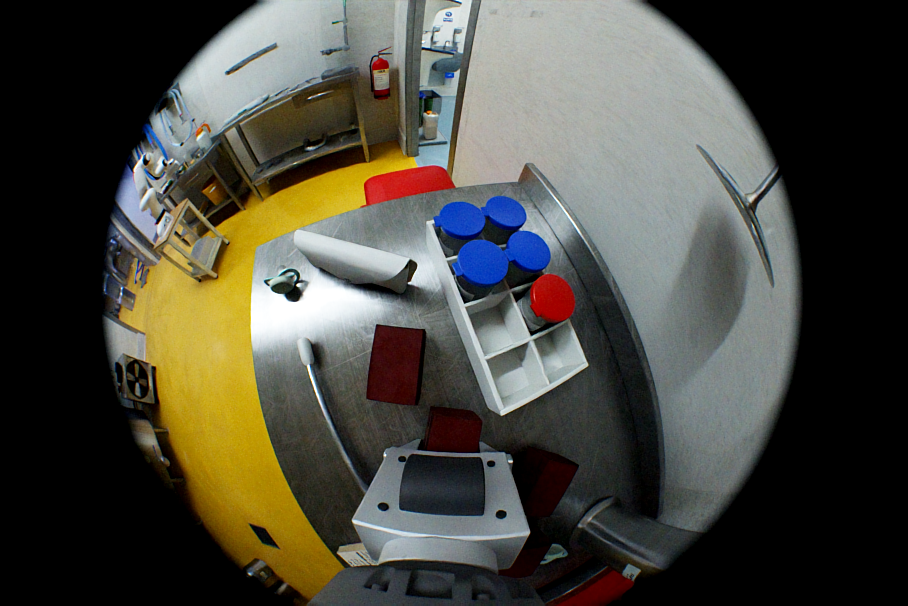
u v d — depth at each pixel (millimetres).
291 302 241
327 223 295
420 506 72
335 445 184
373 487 86
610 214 275
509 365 241
